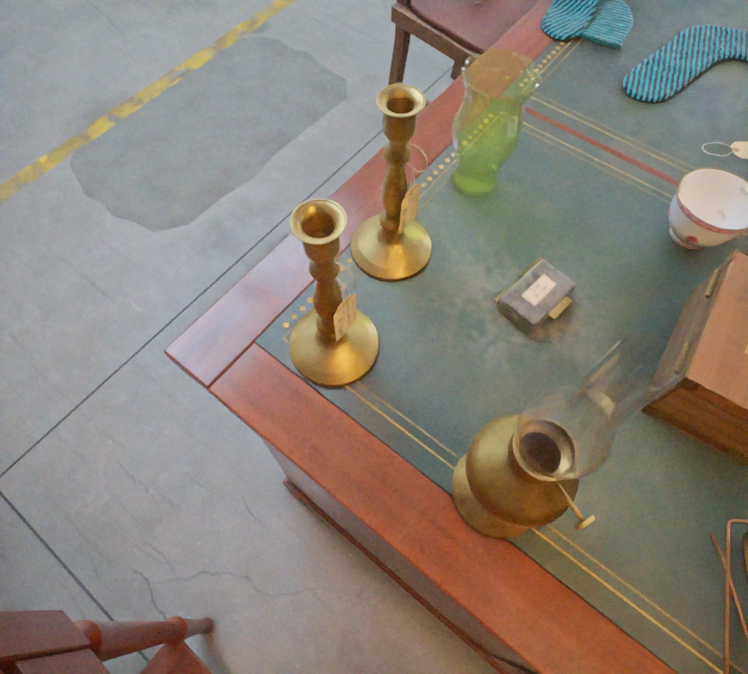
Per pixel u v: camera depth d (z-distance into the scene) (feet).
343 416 1.661
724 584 1.369
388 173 1.614
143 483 4.035
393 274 1.887
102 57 6.508
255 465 4.099
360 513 1.521
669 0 2.737
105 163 5.644
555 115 2.322
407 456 1.601
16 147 5.765
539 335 1.799
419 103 1.394
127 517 3.916
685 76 2.410
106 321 4.717
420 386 1.710
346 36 6.700
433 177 2.148
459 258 1.953
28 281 4.924
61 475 4.065
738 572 1.446
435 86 6.235
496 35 4.249
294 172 5.579
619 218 2.043
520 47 2.551
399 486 1.557
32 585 3.700
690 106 2.348
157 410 4.315
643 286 1.893
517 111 2.335
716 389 1.405
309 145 5.770
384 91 1.415
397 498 1.541
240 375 1.729
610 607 1.406
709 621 1.390
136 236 5.175
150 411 4.311
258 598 3.658
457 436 1.630
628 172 2.158
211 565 3.759
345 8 6.990
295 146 5.763
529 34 2.600
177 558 3.781
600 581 1.436
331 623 3.585
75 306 4.793
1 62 6.466
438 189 2.115
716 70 2.467
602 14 2.645
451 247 1.978
